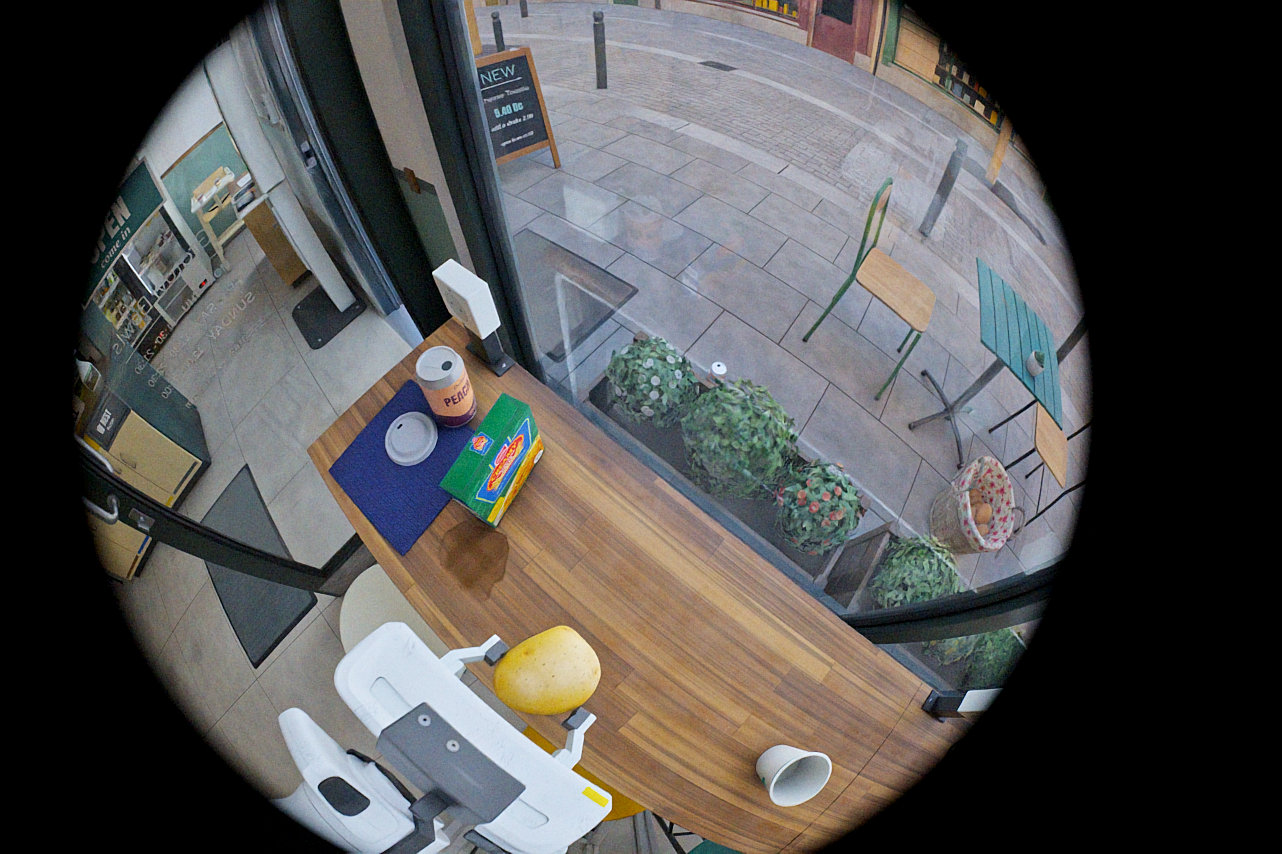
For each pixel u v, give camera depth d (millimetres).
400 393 643
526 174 2589
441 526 538
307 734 126
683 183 2443
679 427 1238
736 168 2547
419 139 487
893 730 320
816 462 1032
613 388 1308
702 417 1086
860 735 333
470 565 510
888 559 901
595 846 733
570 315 1918
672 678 425
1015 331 915
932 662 759
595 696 420
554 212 2335
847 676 388
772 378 1705
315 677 1159
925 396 1600
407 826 114
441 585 498
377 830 101
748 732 374
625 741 386
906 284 1367
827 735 348
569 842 143
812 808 281
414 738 132
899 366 1411
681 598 475
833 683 388
